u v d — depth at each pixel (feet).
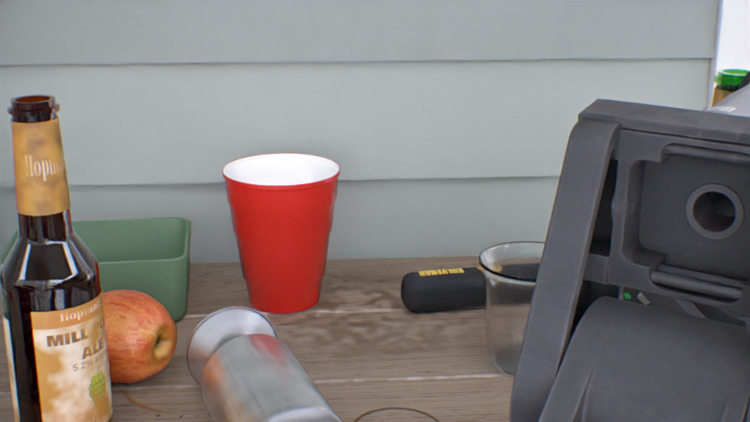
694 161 1.126
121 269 2.728
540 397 1.079
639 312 1.098
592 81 3.271
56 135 2.036
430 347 2.694
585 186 1.090
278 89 3.193
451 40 3.171
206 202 3.288
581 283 1.202
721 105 1.285
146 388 2.482
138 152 3.201
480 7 3.155
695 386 1.007
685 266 1.163
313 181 3.005
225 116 3.198
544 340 1.085
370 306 2.945
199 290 3.050
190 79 3.164
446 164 3.293
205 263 3.259
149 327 2.397
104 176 3.209
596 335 1.076
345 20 3.130
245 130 3.214
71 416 2.144
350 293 3.034
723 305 1.096
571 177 1.099
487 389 2.477
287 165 3.016
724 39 3.224
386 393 2.456
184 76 3.160
